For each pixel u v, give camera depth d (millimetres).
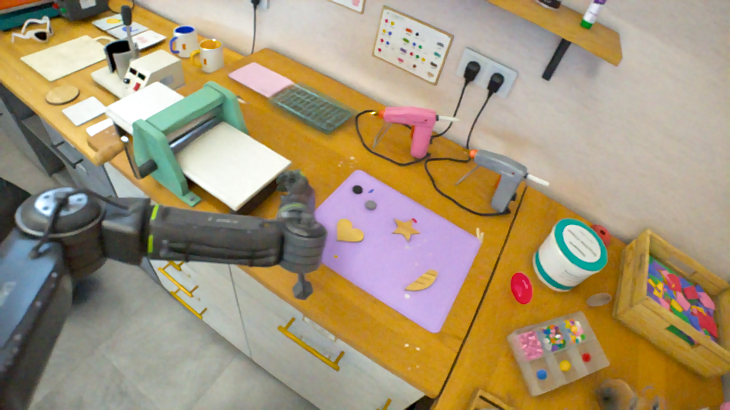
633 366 712
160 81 993
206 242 420
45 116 916
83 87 1030
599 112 834
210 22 1325
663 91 722
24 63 1049
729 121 676
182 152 746
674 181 820
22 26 1193
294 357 957
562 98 865
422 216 868
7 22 1131
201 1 1279
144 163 706
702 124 712
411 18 937
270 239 449
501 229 900
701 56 641
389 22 975
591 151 903
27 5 1144
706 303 801
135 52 1018
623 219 961
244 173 746
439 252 809
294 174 664
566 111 879
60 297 289
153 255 398
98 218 355
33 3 1158
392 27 980
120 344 1270
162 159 690
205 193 775
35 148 1445
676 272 872
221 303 1017
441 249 815
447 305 725
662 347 745
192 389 1241
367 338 647
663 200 864
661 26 652
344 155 951
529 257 859
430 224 857
